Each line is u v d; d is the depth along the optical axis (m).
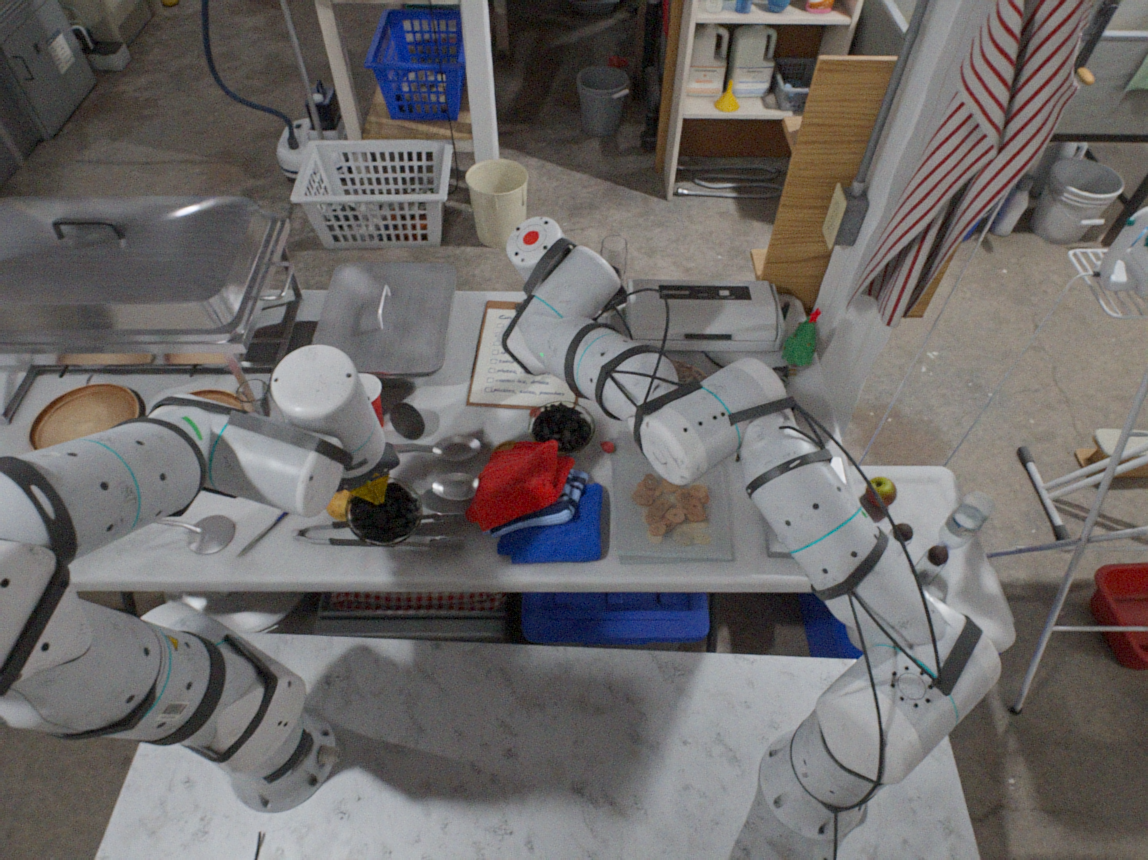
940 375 2.635
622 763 1.176
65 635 0.548
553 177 3.362
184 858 1.086
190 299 1.274
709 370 1.593
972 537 1.662
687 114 2.953
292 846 1.098
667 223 3.162
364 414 0.927
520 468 1.348
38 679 0.553
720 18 2.673
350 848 1.097
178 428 0.789
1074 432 2.482
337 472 0.905
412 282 1.577
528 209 3.210
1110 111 2.617
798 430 0.915
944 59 1.195
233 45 4.110
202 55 4.033
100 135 3.527
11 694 0.553
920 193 1.280
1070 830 1.738
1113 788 1.796
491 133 2.952
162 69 3.931
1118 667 1.983
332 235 3.033
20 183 3.278
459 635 1.641
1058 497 2.269
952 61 1.197
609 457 1.446
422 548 1.316
